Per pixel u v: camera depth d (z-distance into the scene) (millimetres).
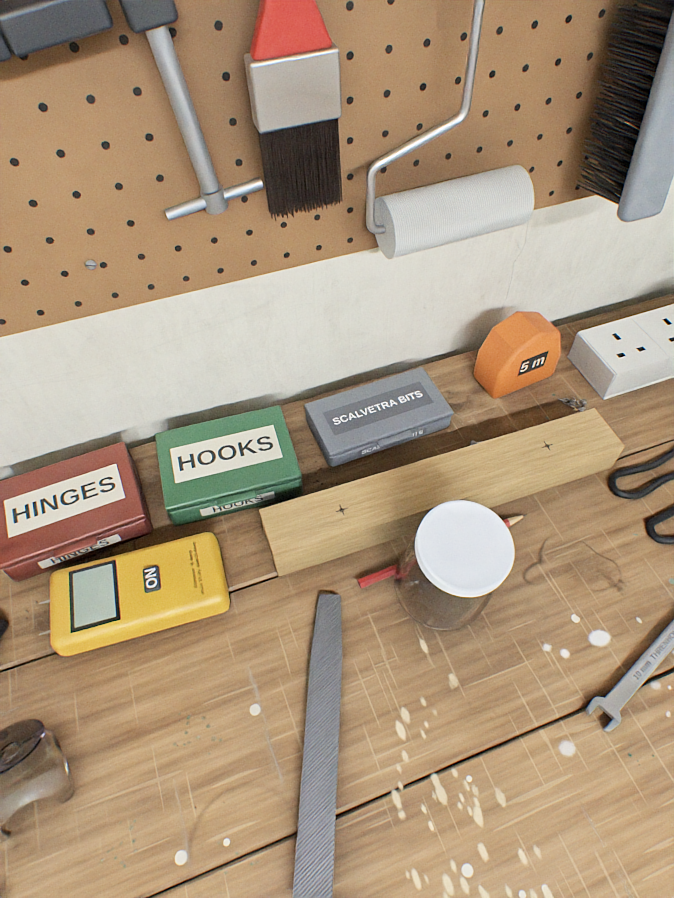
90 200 371
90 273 407
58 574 448
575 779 387
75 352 478
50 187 357
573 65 418
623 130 412
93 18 278
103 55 318
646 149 397
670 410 569
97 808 380
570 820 374
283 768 393
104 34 311
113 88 331
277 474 493
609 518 501
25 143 336
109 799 383
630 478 524
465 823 373
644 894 351
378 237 433
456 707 414
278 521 465
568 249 590
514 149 452
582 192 508
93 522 469
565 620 449
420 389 558
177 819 376
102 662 435
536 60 406
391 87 385
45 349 467
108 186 369
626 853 363
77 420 532
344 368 606
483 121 426
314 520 466
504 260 571
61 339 465
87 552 478
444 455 501
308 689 414
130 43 318
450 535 389
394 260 523
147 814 378
